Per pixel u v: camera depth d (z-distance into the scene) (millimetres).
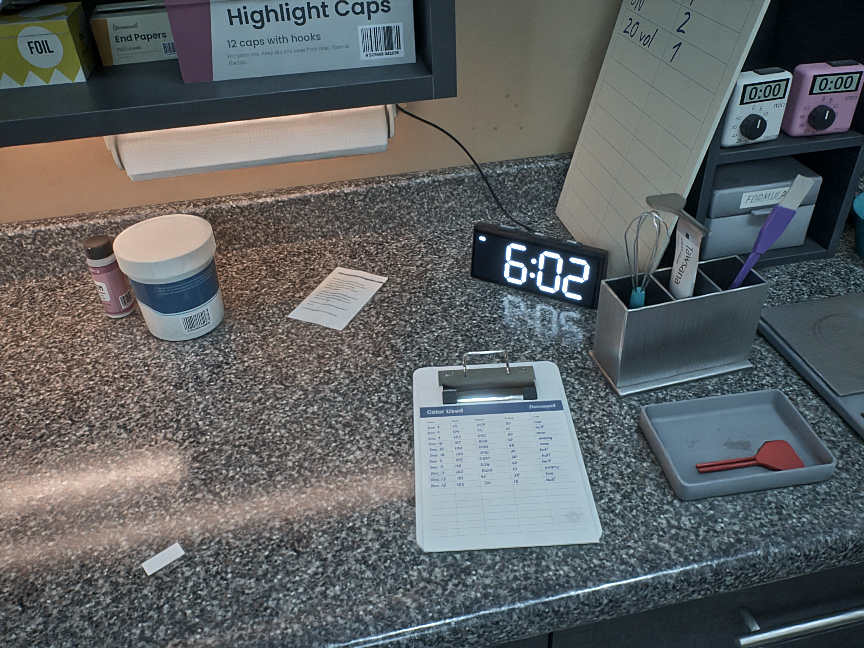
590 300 843
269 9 608
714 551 580
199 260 783
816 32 873
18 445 705
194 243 785
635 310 677
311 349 809
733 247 901
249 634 537
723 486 615
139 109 588
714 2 719
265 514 627
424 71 633
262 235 983
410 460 671
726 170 895
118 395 759
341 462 672
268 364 791
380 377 767
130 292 875
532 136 1012
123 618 553
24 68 630
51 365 803
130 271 770
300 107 615
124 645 535
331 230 1001
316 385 760
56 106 595
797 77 797
